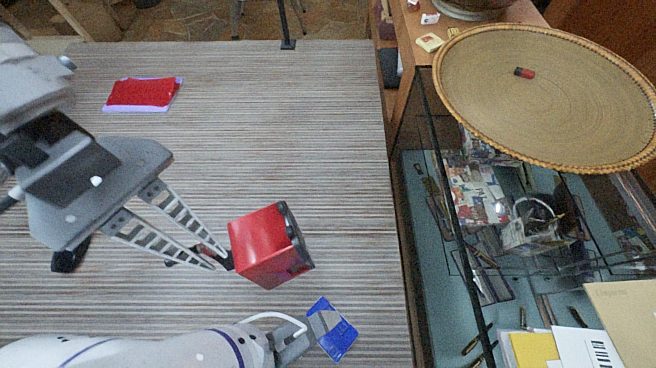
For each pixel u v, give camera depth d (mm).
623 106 583
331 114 873
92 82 974
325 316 393
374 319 561
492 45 707
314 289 594
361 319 562
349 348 535
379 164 767
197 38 2519
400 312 568
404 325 555
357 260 626
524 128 572
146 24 2655
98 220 214
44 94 178
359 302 579
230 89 944
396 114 980
